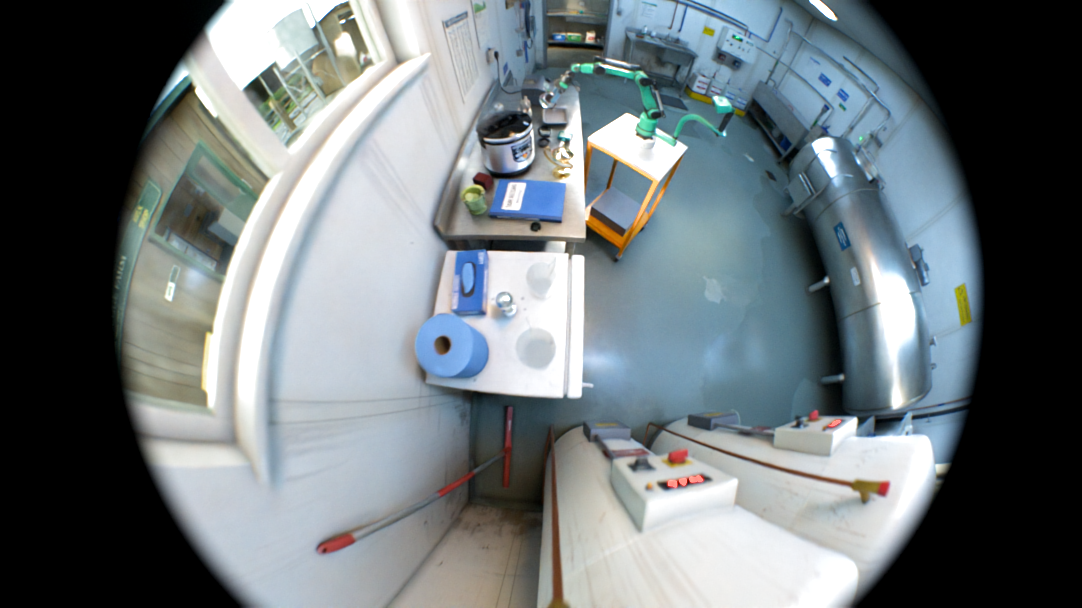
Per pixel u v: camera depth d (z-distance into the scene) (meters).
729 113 0.655
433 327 0.685
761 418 1.439
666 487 0.358
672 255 1.923
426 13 0.413
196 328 0.813
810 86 1.423
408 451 0.695
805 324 1.686
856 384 0.882
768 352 1.623
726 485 0.313
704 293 1.811
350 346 0.483
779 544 0.121
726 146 2.520
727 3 1.165
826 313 1.711
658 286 1.833
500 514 1.139
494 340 0.867
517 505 1.266
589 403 1.567
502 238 0.976
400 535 0.495
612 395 1.581
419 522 0.638
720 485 0.316
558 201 0.977
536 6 1.998
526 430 1.512
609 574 0.219
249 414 0.167
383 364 0.621
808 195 1.456
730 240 1.985
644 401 1.559
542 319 0.891
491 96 1.254
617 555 0.260
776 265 1.904
